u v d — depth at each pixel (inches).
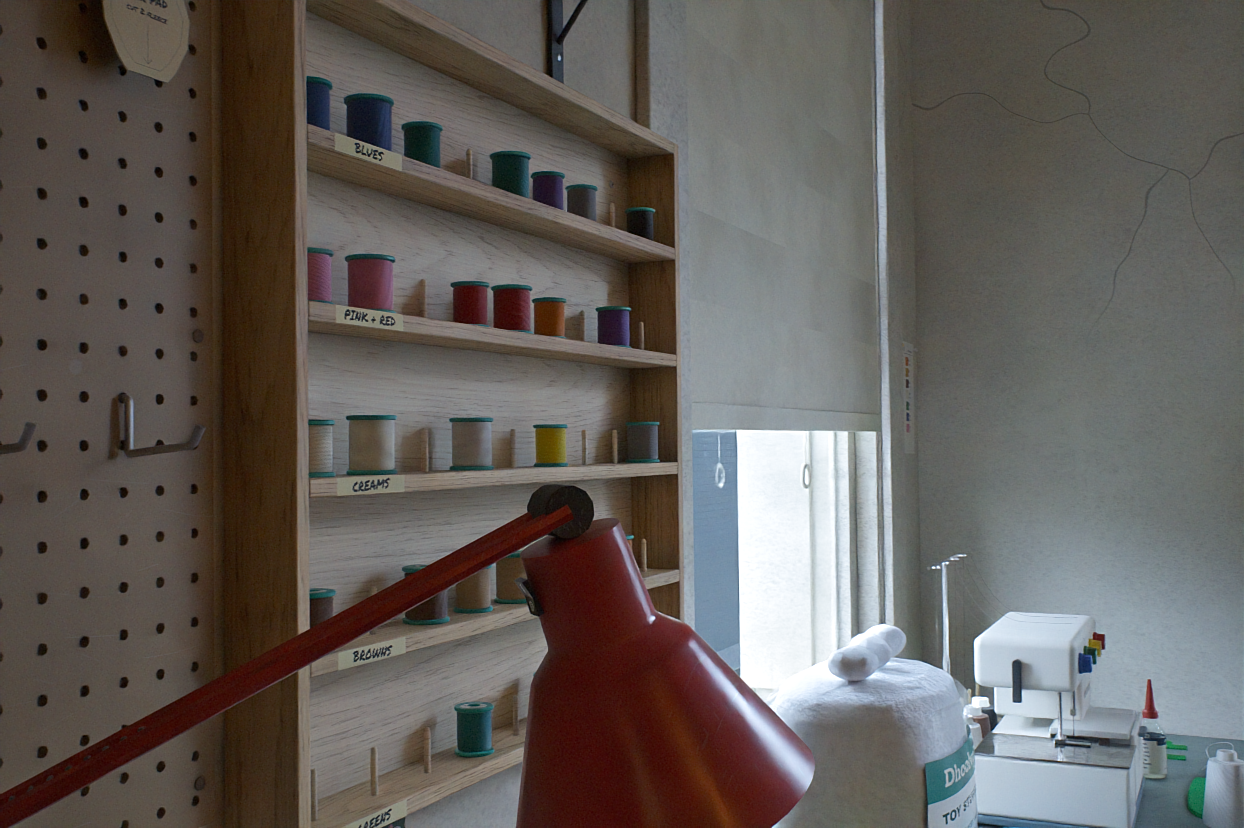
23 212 24.23
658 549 49.55
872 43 87.98
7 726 23.67
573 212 43.95
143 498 26.75
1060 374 93.31
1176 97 90.12
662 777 18.86
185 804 27.64
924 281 97.88
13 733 23.79
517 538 19.59
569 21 45.05
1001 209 95.39
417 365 37.06
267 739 29.31
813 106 74.69
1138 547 90.76
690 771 18.93
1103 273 92.10
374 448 32.65
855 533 87.51
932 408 97.45
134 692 26.42
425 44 35.70
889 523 87.10
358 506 34.41
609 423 48.49
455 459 37.19
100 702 25.63
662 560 49.46
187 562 27.84
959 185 96.81
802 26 73.15
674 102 53.84
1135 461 90.94
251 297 29.74
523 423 42.57
